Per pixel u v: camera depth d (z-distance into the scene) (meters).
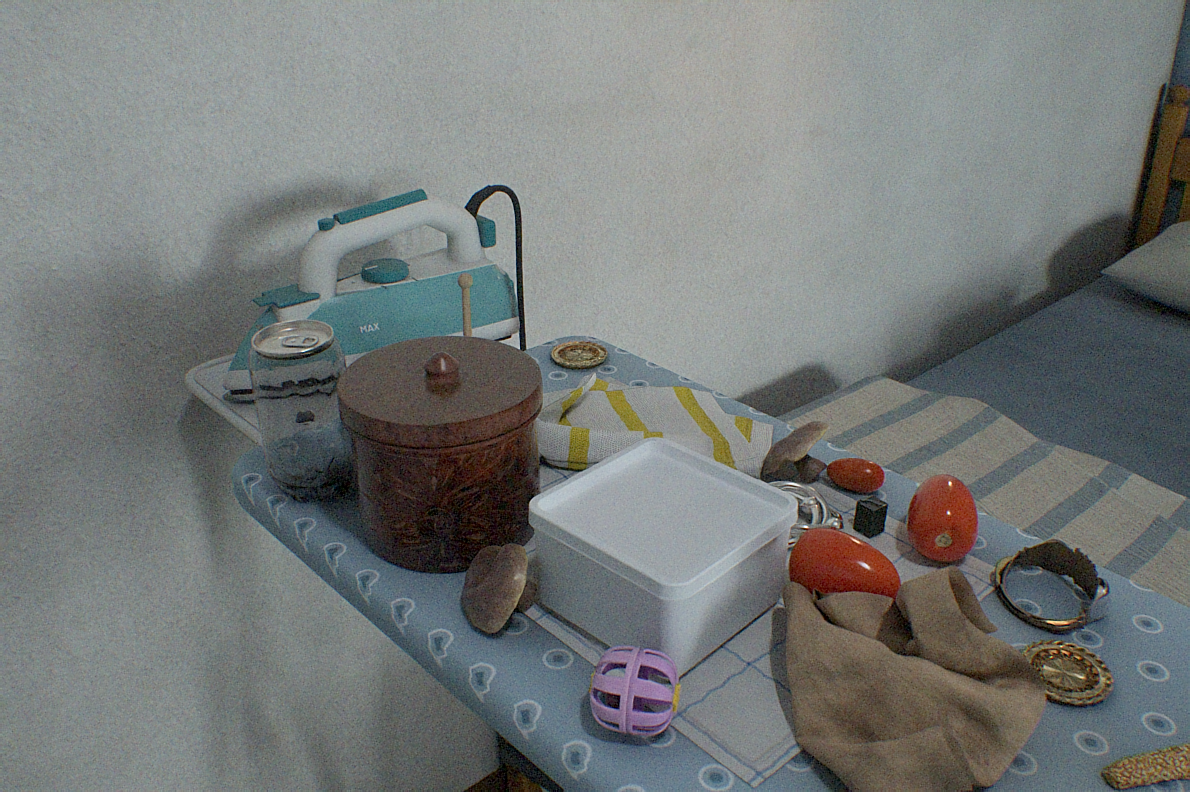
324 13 0.981
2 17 0.798
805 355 1.765
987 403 1.841
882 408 1.598
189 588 1.105
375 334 0.937
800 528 0.678
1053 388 1.885
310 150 1.023
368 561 0.676
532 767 0.591
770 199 1.550
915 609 0.515
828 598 0.575
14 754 1.028
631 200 1.352
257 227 1.014
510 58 1.146
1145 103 2.408
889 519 0.717
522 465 0.659
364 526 0.680
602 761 0.526
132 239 0.934
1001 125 1.957
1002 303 2.231
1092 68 2.146
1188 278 2.108
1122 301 2.272
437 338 0.715
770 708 0.557
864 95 1.620
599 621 0.591
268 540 1.153
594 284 1.361
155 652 1.103
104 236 0.916
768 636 0.610
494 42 1.124
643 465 0.653
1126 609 0.630
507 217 1.223
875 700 0.518
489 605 0.599
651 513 0.604
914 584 0.524
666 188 1.389
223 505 1.098
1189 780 0.508
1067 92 2.102
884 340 1.932
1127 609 0.630
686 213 1.434
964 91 1.822
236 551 1.129
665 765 0.523
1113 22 2.143
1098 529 1.306
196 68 0.918
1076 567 0.642
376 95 1.051
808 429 0.740
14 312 0.885
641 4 1.246
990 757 0.509
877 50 1.602
